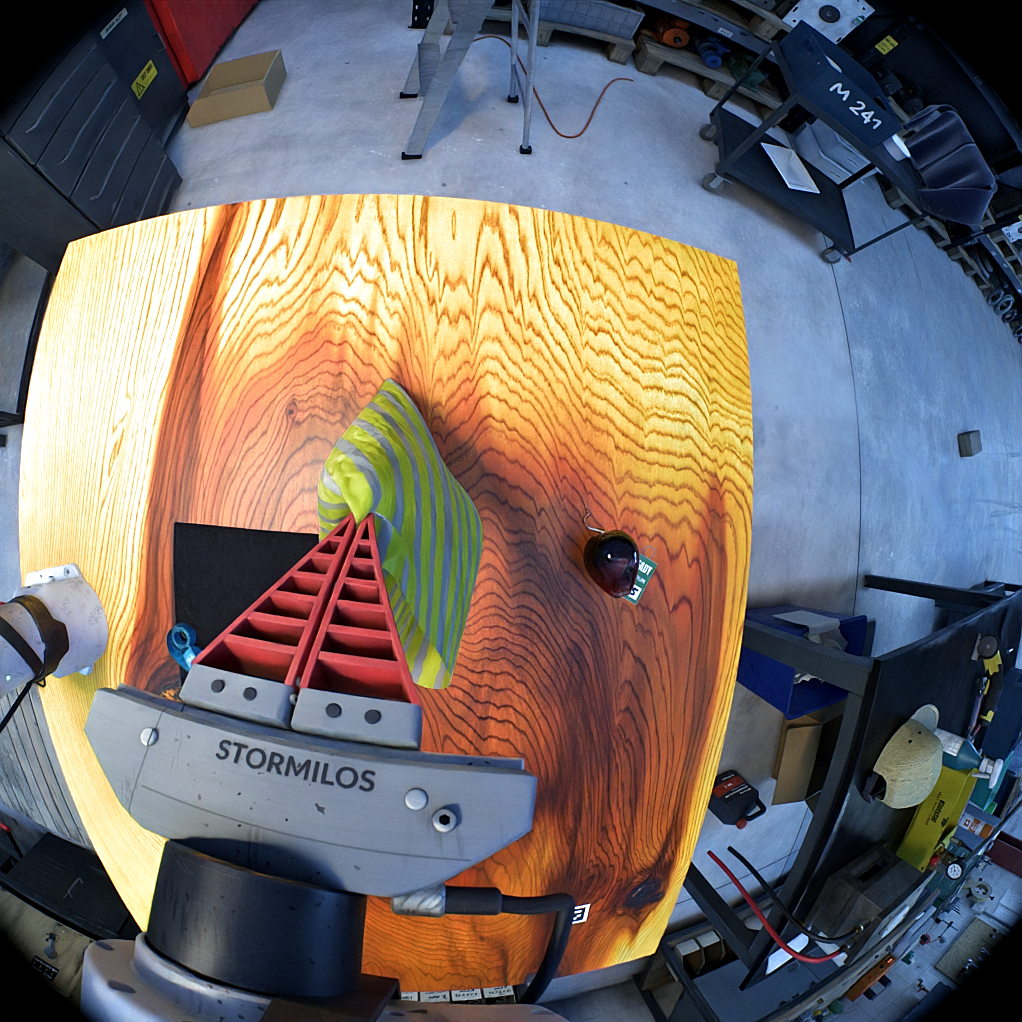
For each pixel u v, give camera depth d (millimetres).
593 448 601
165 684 493
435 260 550
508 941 609
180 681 499
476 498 573
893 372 1701
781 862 1691
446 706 574
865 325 1649
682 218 1418
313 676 120
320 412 531
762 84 1372
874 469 1659
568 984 1470
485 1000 1020
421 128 1060
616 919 653
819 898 591
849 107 695
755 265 1490
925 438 1780
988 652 623
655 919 674
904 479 1725
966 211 697
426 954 579
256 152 1096
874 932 398
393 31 1144
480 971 602
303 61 1081
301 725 106
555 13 1078
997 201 1232
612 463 607
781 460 1522
